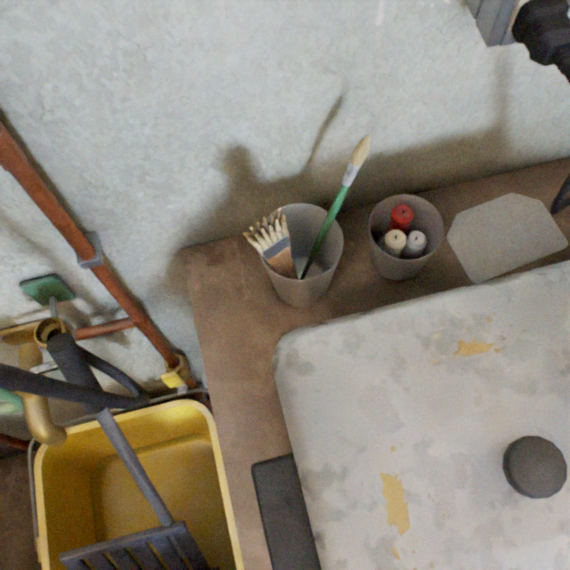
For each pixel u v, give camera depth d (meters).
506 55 0.503
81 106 0.436
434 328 0.483
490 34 0.407
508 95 0.557
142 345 0.916
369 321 0.488
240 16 0.398
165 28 0.392
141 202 0.566
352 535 0.427
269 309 0.635
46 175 0.496
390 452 0.444
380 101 0.518
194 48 0.413
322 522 0.443
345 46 0.447
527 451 0.408
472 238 0.660
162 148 0.502
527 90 0.557
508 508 0.423
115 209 0.566
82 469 1.167
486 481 0.430
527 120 0.605
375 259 0.619
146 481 0.803
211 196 0.587
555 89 0.567
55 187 0.514
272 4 0.396
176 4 0.377
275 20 0.408
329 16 0.417
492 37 0.408
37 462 1.019
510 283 0.498
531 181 0.687
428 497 0.430
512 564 0.410
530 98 0.570
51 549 0.978
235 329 0.628
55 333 0.673
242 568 0.950
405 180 0.654
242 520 0.557
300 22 0.415
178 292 0.773
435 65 0.492
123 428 1.083
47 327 0.661
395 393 0.459
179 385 0.926
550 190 0.682
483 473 0.432
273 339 0.622
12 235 0.563
